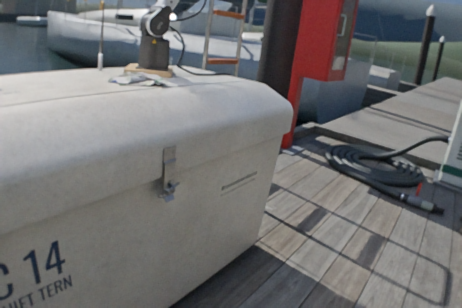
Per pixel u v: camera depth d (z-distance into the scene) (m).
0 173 0.384
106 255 0.608
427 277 1.165
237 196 0.975
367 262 1.234
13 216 0.405
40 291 0.495
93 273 0.592
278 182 1.848
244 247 1.153
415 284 1.122
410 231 1.496
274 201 1.629
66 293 0.547
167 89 0.738
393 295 1.059
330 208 1.632
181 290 0.893
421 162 2.461
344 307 0.991
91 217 0.549
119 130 0.559
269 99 0.979
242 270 1.114
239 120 0.826
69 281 0.546
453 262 1.271
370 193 1.864
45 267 0.493
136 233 0.662
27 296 0.474
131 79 0.733
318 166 2.168
